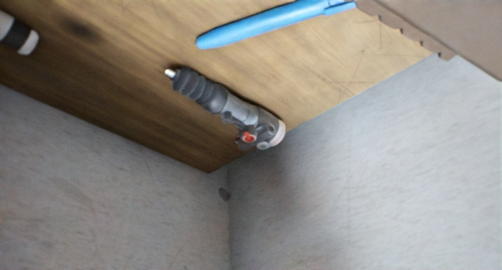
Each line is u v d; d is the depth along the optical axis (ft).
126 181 1.129
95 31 0.830
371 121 1.135
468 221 0.861
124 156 1.160
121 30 0.834
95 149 1.095
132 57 0.901
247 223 1.314
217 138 1.197
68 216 0.956
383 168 1.054
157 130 1.142
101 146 1.114
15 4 0.753
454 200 0.899
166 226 1.170
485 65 0.340
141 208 1.130
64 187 0.979
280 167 1.308
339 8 0.765
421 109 1.041
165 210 1.192
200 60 0.926
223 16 0.825
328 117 1.249
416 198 0.963
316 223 1.133
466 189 0.890
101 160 1.095
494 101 0.917
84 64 0.906
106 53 0.884
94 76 0.941
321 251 1.088
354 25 0.868
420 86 1.068
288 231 1.189
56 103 1.011
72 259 0.919
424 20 0.294
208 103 0.958
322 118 1.264
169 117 1.096
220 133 1.177
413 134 1.031
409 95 1.081
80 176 1.026
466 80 0.984
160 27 0.836
